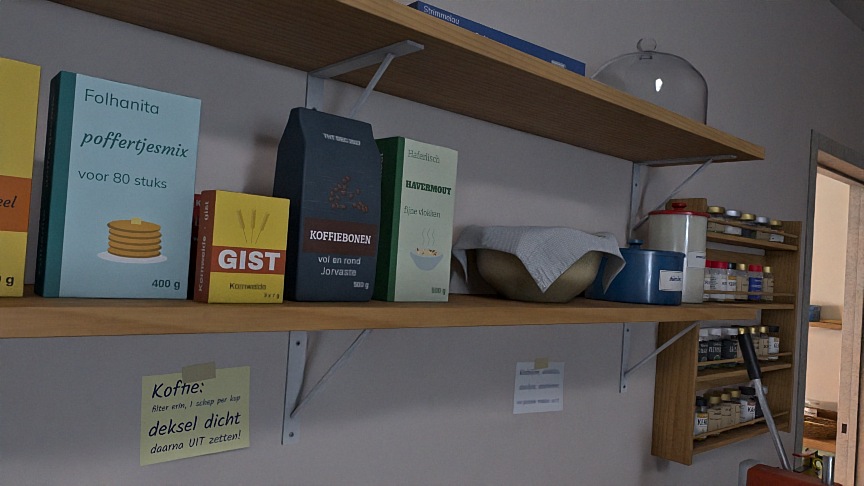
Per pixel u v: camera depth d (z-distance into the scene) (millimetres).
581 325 1292
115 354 719
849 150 2317
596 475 1340
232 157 803
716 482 1704
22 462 663
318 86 875
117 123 559
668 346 1463
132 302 537
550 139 1212
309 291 661
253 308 568
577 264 919
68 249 538
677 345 1448
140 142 571
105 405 714
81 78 541
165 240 586
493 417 1129
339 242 683
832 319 3531
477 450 1104
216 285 575
